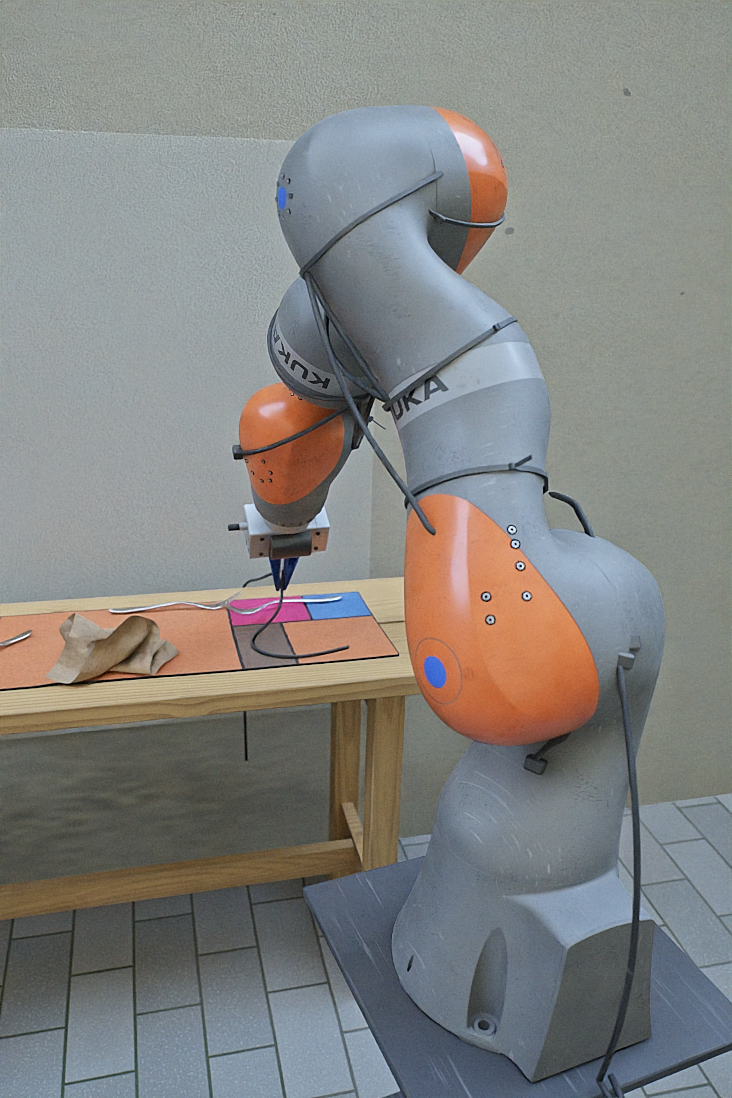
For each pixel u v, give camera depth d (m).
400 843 1.859
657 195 1.523
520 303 1.533
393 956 0.916
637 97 1.458
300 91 1.341
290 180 0.779
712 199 1.548
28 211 1.311
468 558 0.718
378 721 1.309
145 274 1.378
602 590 0.732
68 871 1.716
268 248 1.406
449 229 0.820
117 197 1.332
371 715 1.322
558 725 0.726
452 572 0.721
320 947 1.597
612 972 0.784
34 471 1.441
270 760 1.734
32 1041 1.405
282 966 1.555
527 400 0.765
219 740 1.693
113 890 1.467
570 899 0.792
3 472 1.431
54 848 1.691
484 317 0.770
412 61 1.362
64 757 1.631
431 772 1.833
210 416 1.476
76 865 1.715
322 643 1.342
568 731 0.753
